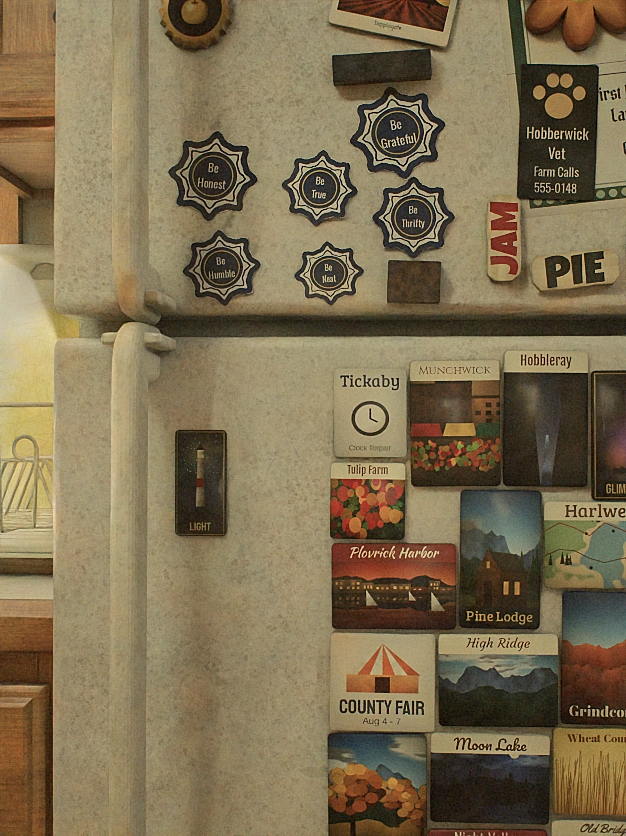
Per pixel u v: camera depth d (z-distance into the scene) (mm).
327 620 694
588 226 686
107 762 702
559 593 686
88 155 705
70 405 704
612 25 679
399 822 688
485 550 686
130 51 631
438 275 682
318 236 696
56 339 1262
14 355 1259
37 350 1259
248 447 698
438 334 756
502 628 685
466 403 687
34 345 1262
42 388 1244
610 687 681
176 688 699
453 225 691
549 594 686
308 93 697
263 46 699
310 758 694
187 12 694
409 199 691
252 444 698
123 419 632
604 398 682
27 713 833
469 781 685
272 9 699
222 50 700
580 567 682
